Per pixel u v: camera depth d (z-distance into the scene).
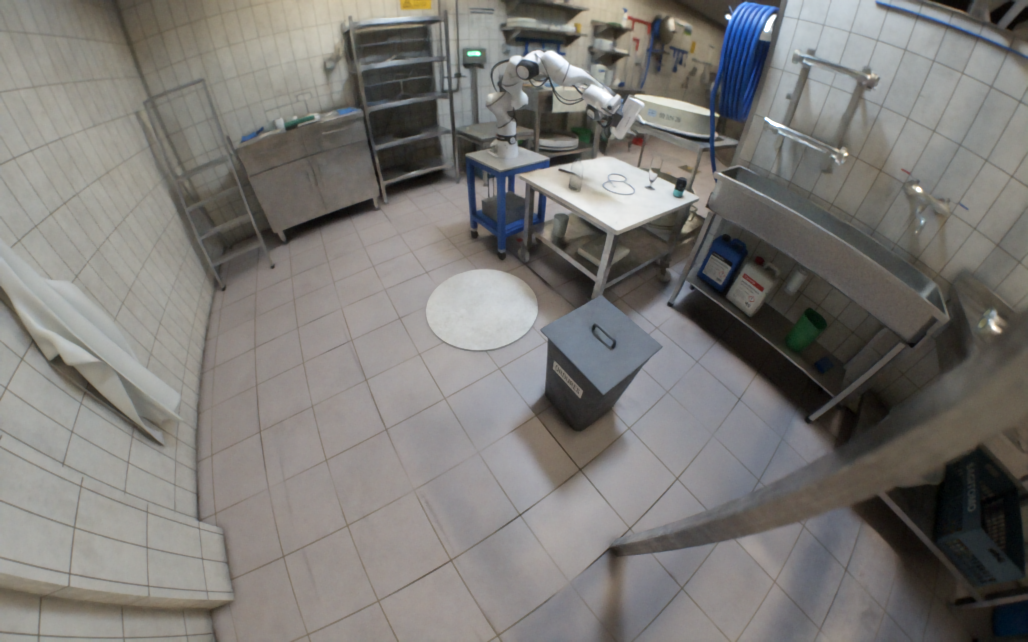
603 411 1.231
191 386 1.206
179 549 0.579
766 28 0.860
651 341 1.032
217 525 0.835
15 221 0.348
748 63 0.988
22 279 0.347
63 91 0.506
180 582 0.507
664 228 2.058
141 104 1.156
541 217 2.061
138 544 0.447
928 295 0.714
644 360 0.975
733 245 1.416
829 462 0.244
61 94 0.498
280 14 1.508
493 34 2.553
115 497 0.451
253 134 1.868
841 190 0.966
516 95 1.470
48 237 0.487
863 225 0.930
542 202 1.978
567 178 1.599
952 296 0.608
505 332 1.616
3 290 0.301
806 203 1.111
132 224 1.022
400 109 2.590
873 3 0.498
